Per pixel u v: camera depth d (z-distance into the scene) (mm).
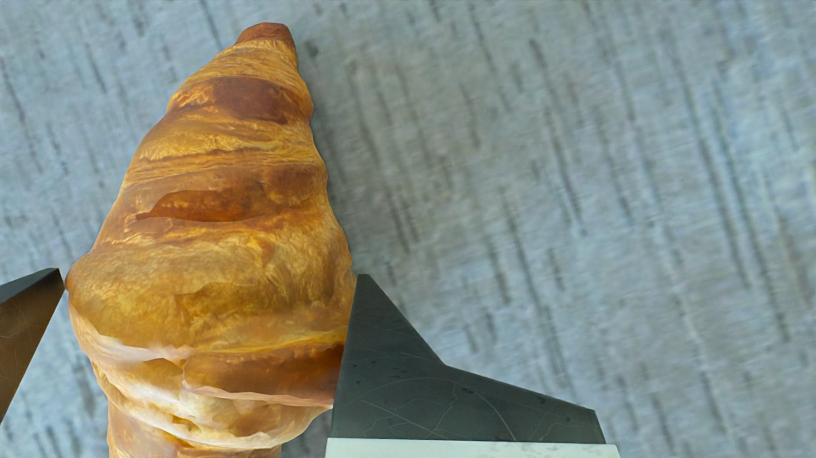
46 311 137
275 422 136
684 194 166
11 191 182
